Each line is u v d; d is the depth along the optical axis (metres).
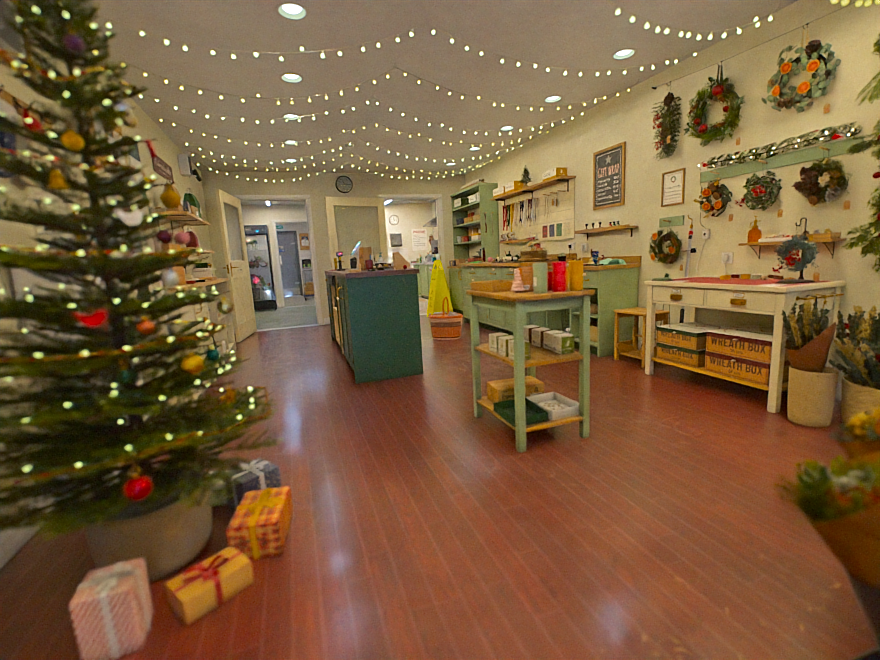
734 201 3.079
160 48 2.739
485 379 3.448
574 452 2.121
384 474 2.005
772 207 2.844
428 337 5.408
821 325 2.228
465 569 1.369
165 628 1.205
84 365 1.209
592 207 4.502
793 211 2.730
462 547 1.473
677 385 3.046
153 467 1.420
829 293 2.437
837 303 2.514
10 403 1.257
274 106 3.838
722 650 1.050
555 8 2.530
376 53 2.960
